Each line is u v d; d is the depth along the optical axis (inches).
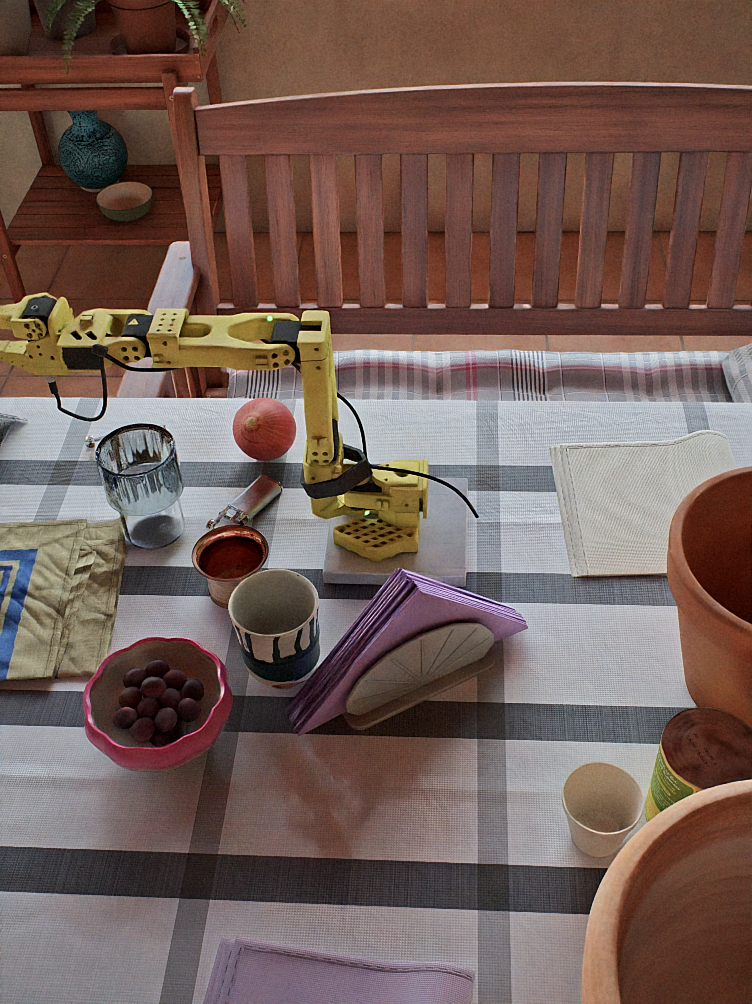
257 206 120.82
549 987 33.56
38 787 39.08
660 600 43.96
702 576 40.12
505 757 39.22
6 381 105.81
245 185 70.48
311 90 111.43
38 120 113.70
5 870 36.92
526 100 66.38
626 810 36.50
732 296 72.25
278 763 39.40
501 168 68.85
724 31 105.05
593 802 37.28
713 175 115.19
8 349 41.22
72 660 42.86
